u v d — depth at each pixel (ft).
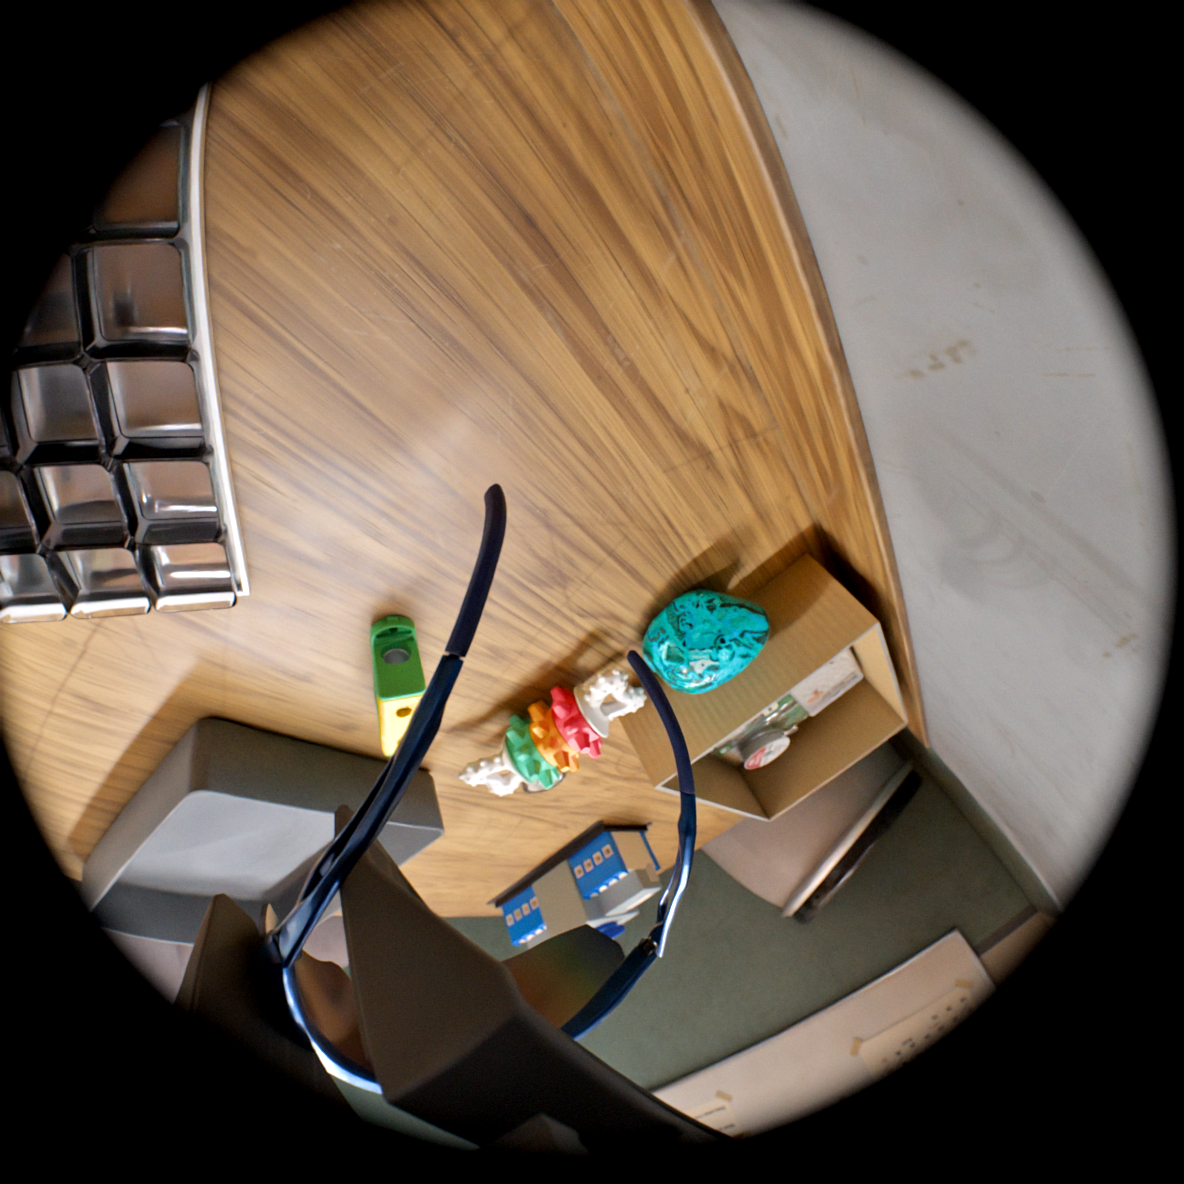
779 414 1.027
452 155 0.597
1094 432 0.378
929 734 2.400
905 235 0.423
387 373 0.740
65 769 0.947
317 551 0.878
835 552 1.454
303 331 0.662
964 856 3.685
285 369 0.682
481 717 1.363
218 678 0.963
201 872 1.350
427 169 0.597
